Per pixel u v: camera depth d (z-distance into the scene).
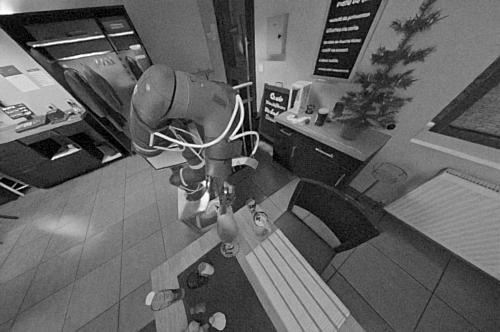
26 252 1.597
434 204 0.978
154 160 0.826
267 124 2.154
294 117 1.461
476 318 0.870
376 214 1.387
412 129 0.949
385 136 1.060
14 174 2.021
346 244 0.751
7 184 2.288
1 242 1.722
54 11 1.462
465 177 0.821
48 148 2.211
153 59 2.493
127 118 2.786
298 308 0.512
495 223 0.791
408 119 0.942
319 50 1.178
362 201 1.501
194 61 2.850
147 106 0.224
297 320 0.492
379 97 0.878
